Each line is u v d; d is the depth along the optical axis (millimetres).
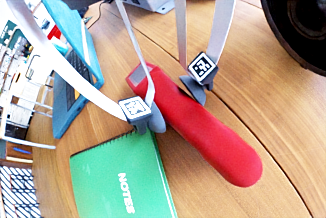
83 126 239
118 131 196
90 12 537
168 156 154
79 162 201
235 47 157
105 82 245
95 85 231
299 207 72
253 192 104
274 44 133
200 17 197
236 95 141
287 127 107
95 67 235
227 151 83
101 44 309
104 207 155
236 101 139
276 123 114
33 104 2813
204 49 175
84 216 166
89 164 189
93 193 170
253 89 134
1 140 2448
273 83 125
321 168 73
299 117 102
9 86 1986
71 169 208
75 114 251
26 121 2899
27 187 1828
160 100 130
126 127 191
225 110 142
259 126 122
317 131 87
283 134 107
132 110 94
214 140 91
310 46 100
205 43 177
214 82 156
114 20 332
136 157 157
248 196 105
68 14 173
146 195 138
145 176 145
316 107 93
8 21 1148
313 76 100
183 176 140
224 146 85
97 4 544
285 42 82
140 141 161
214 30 75
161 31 223
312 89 99
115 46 272
